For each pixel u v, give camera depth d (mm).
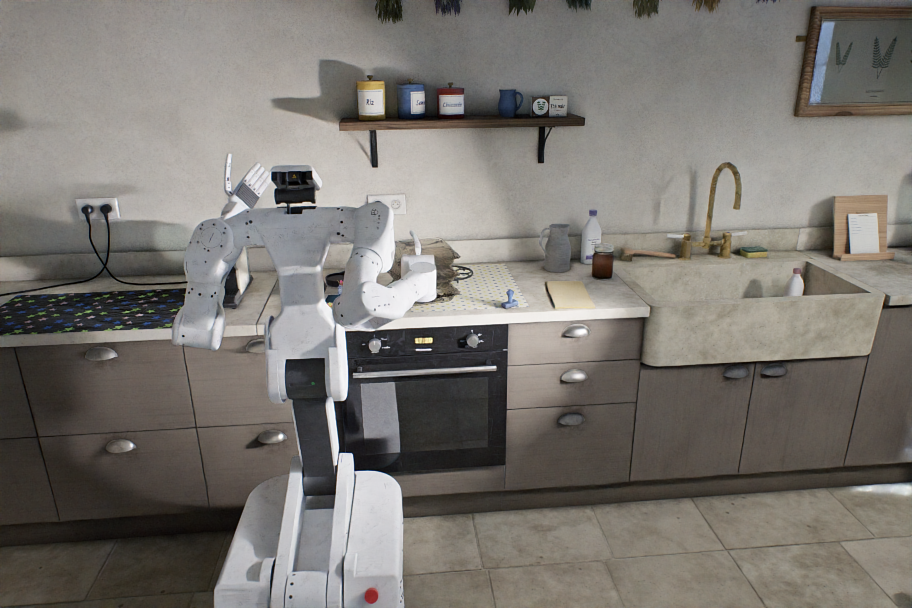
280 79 2551
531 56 2610
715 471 2675
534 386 2461
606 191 2829
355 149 2669
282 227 1844
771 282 2856
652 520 2663
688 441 2612
